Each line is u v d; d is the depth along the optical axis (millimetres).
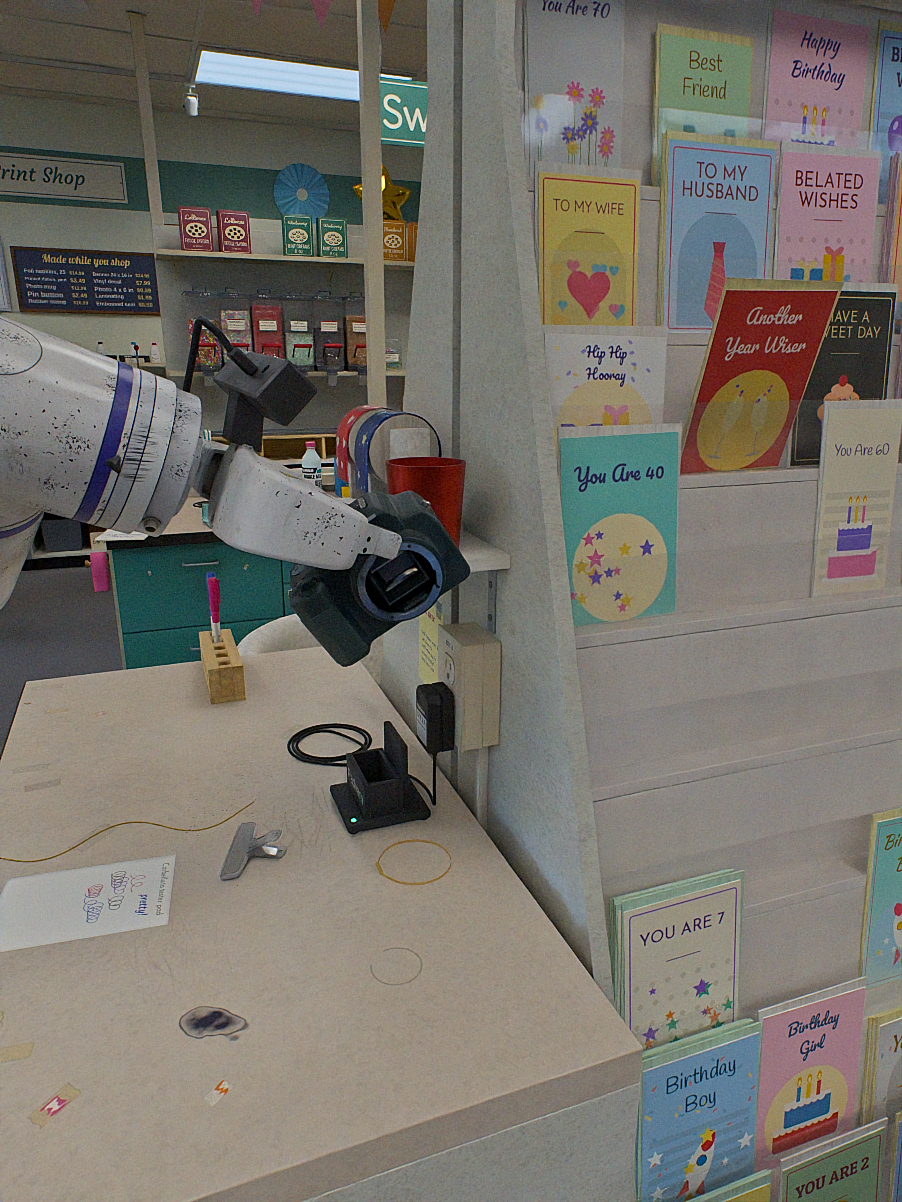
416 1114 527
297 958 660
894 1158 839
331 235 4214
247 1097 538
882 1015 834
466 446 844
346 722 1081
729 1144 778
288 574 2482
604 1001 618
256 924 699
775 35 840
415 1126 521
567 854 718
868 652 878
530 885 803
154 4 3772
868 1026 839
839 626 856
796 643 840
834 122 884
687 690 802
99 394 451
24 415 430
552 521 697
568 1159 583
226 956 662
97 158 5354
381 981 636
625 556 782
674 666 791
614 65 787
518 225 695
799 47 852
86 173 5346
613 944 735
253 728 1063
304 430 4369
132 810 872
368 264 2897
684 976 762
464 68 754
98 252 5482
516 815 819
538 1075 555
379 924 699
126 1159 498
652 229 802
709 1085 753
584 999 620
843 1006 817
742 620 809
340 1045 578
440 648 854
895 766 878
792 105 863
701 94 818
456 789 1015
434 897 734
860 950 866
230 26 4005
